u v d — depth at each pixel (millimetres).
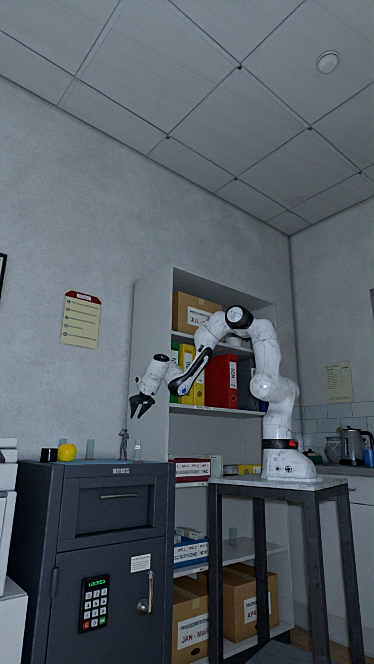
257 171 2770
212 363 2333
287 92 2149
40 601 1216
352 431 2461
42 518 1306
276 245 3438
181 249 2667
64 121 2274
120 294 2265
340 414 2874
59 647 1223
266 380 1441
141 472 1538
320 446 2948
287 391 1499
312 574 1127
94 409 2009
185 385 1657
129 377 2172
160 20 1795
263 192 2997
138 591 1427
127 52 1944
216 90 2141
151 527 1522
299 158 2638
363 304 2907
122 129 2419
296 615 2299
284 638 2058
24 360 1836
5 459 1221
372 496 2038
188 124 2374
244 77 2065
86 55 1962
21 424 1767
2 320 1811
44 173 2117
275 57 1957
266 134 2440
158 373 1668
